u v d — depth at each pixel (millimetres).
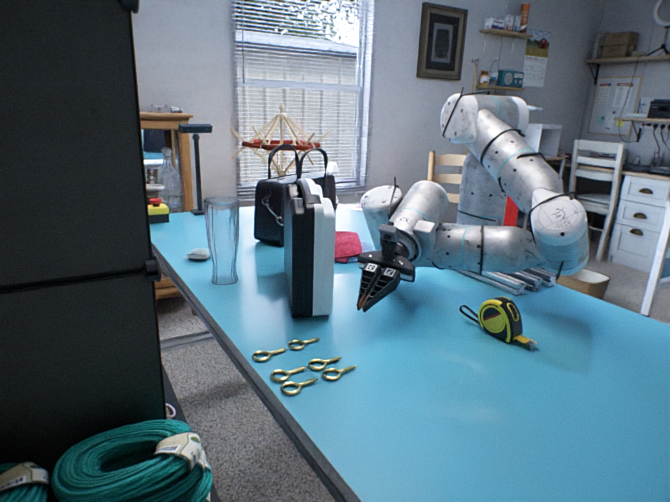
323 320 966
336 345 869
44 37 464
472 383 765
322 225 900
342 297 1085
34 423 562
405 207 1022
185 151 2357
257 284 1142
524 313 1037
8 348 525
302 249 911
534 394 741
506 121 1163
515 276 1204
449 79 3446
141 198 553
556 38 3924
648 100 3911
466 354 854
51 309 537
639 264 3673
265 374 768
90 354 573
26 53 461
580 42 4089
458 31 3366
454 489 550
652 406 721
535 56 3850
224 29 2586
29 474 504
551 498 542
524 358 848
